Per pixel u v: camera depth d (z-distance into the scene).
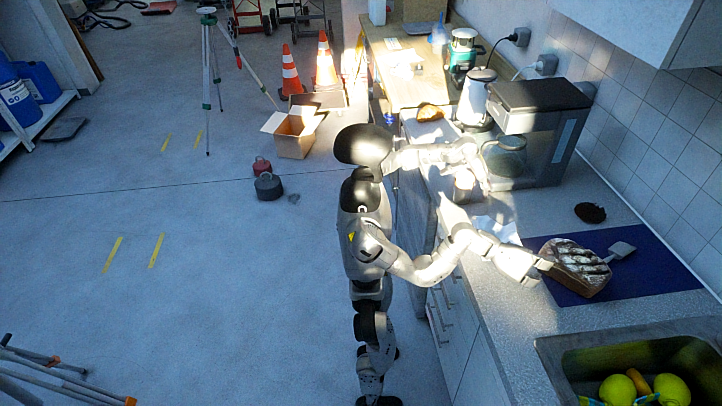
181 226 2.538
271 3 6.511
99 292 2.161
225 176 2.931
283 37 5.225
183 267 2.277
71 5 5.662
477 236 0.905
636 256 1.083
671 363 0.974
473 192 1.314
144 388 1.754
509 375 0.849
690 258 1.043
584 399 0.941
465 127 1.591
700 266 1.016
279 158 3.088
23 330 1.996
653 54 0.722
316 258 2.298
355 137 0.845
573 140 1.196
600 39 1.293
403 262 0.920
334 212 2.594
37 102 3.681
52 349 1.912
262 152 3.159
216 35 5.370
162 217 2.609
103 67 4.624
